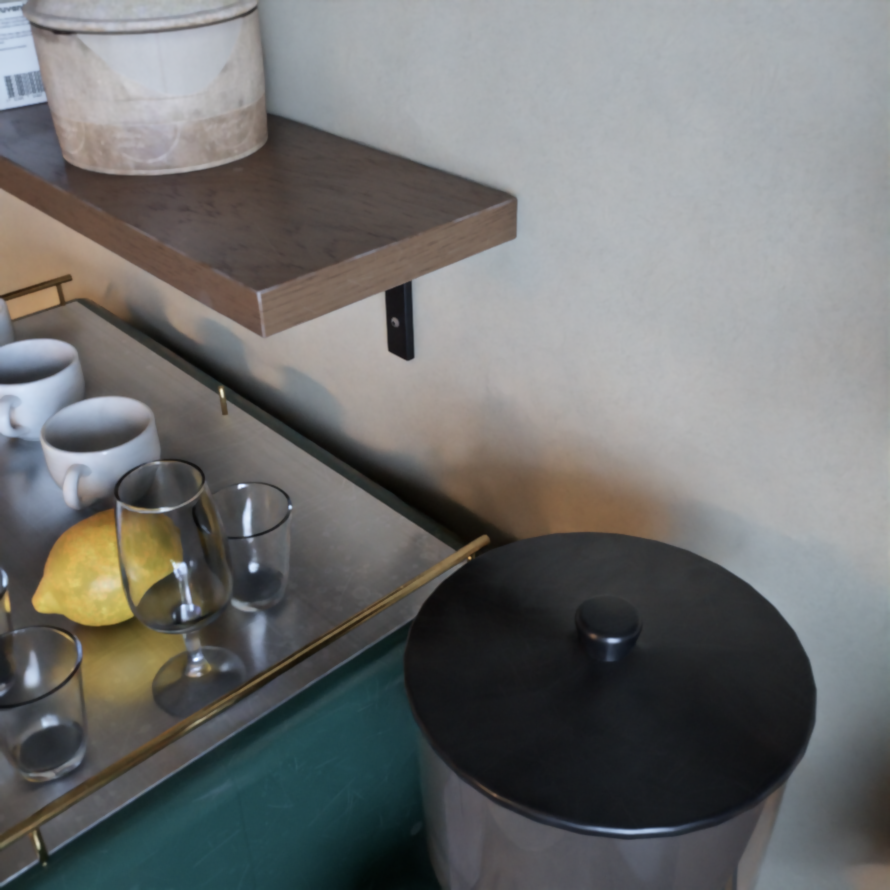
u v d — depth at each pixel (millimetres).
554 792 437
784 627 519
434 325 771
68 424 820
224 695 606
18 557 764
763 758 451
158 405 943
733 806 431
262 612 710
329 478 842
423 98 684
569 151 610
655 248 591
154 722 630
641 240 596
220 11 662
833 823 666
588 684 483
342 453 947
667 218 576
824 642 613
